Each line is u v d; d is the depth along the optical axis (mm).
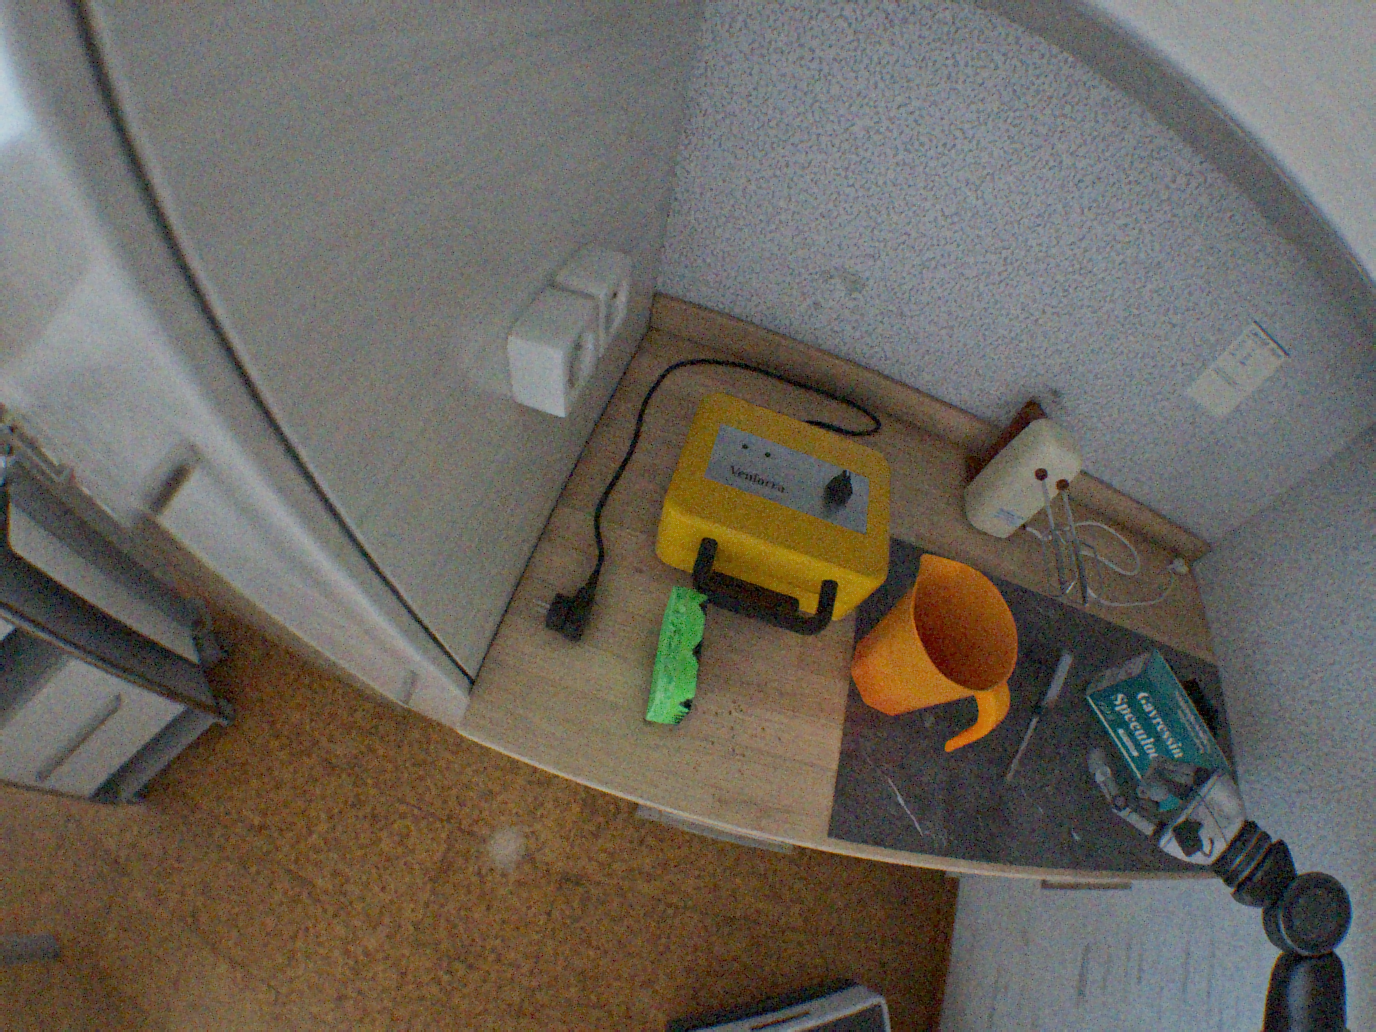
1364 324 280
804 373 725
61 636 471
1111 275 473
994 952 885
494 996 848
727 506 456
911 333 638
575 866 1055
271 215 105
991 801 457
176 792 836
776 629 518
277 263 115
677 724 447
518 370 318
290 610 401
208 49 61
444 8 127
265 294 115
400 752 1089
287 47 82
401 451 224
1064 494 531
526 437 394
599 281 341
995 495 606
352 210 137
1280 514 577
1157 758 354
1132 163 369
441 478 274
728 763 437
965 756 479
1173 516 718
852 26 369
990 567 627
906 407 719
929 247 536
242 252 101
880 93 416
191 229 81
